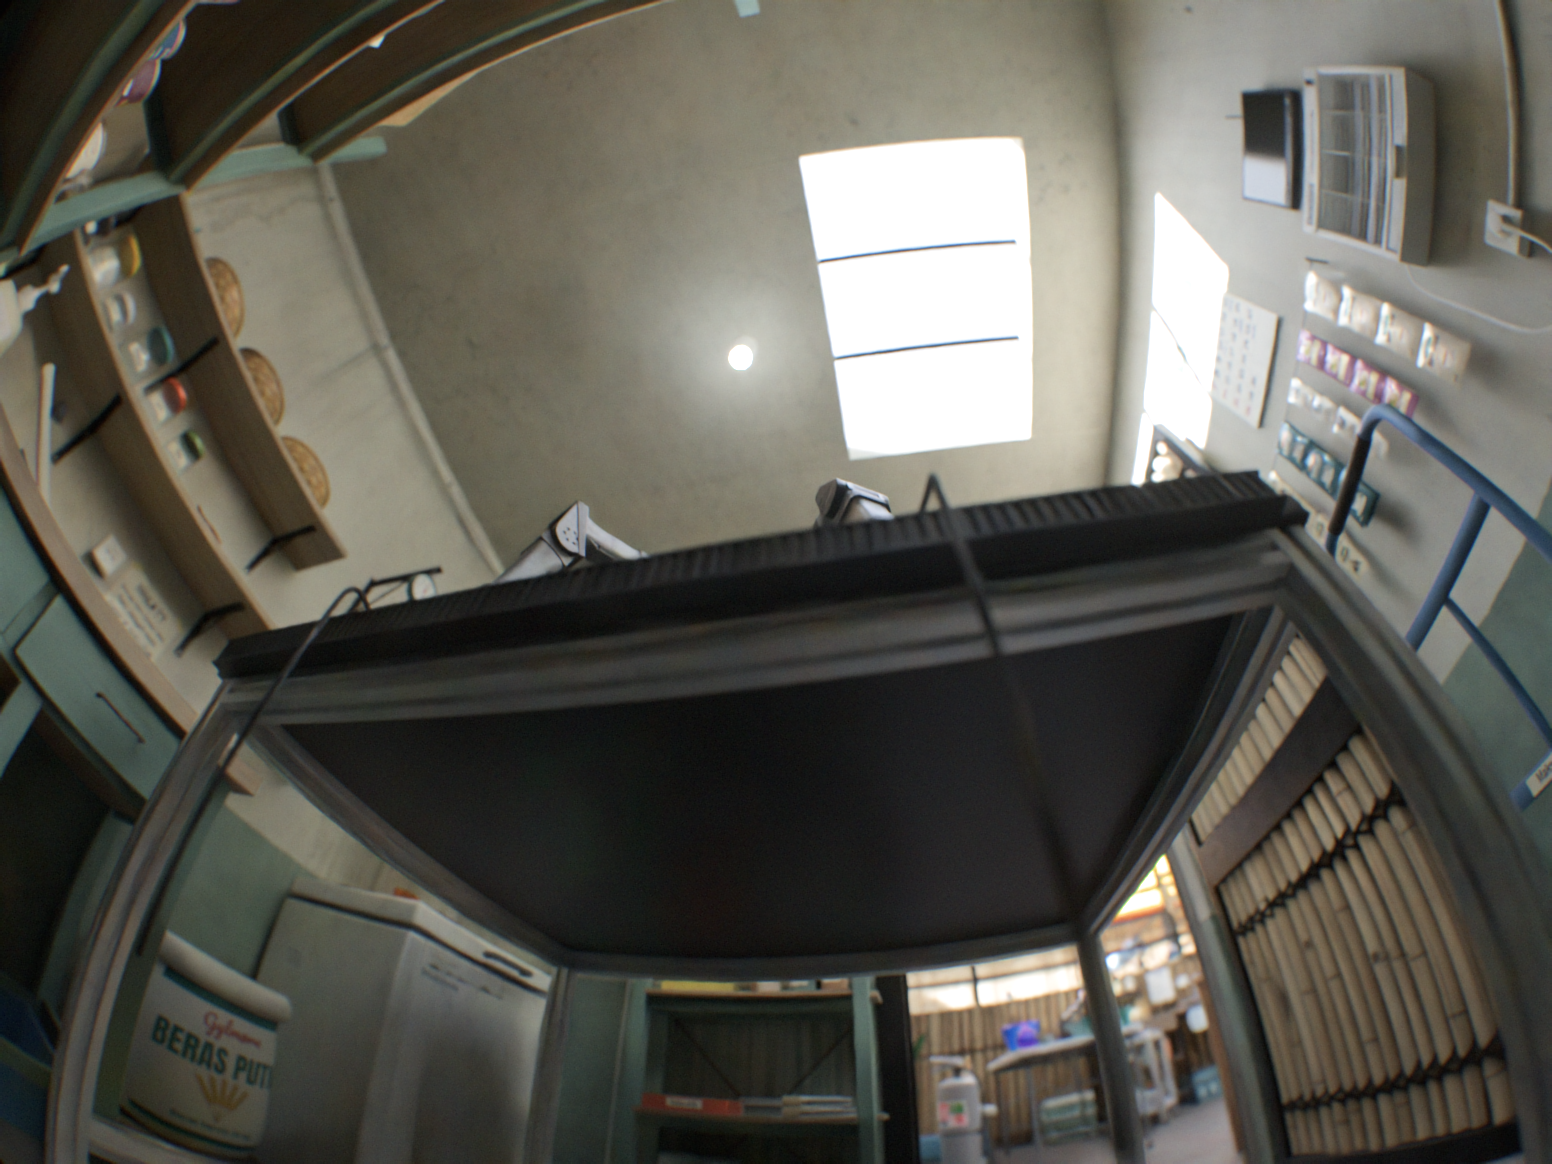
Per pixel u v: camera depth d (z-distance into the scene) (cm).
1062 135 136.6
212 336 83.0
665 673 43.6
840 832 68.3
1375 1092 47.6
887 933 97.9
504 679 42.8
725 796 62.3
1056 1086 334.8
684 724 53.6
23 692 26.3
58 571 33.3
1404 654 26.5
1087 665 49.1
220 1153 29.7
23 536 27.4
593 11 58.7
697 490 222.5
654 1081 118.8
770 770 58.7
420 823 72.4
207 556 85.7
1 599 23.2
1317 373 88.9
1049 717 53.9
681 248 163.5
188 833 24.0
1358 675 29.5
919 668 48.7
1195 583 37.0
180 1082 31.7
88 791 50.1
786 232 161.4
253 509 114.7
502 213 149.9
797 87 131.0
